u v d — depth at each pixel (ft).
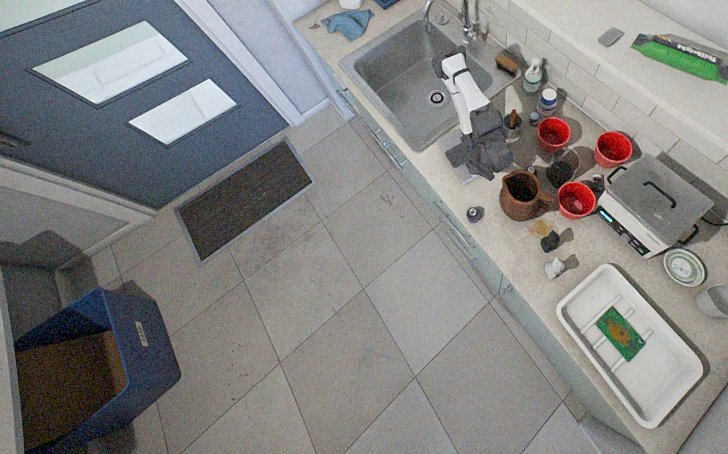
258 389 6.243
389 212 7.397
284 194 7.754
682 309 3.711
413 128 5.831
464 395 5.949
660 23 3.144
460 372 6.082
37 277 6.963
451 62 3.663
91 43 5.365
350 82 5.343
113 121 6.181
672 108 2.769
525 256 4.019
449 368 6.117
